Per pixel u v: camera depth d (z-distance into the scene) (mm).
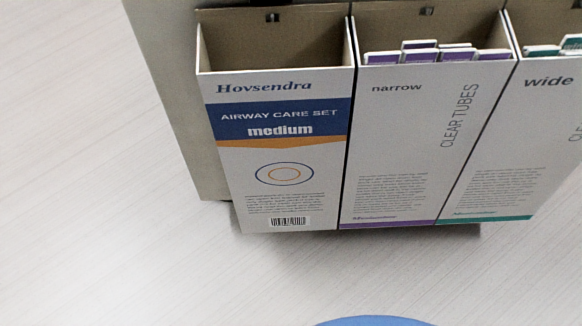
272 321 1384
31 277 1452
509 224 1501
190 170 1270
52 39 1861
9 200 1564
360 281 1430
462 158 1056
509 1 834
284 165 1050
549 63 810
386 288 1420
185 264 1461
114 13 1915
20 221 1532
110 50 1832
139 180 1589
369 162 1054
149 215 1533
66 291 1431
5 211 1548
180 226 1515
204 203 1549
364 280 1431
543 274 1430
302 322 1381
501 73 827
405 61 797
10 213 1544
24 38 1865
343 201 1205
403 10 841
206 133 1137
